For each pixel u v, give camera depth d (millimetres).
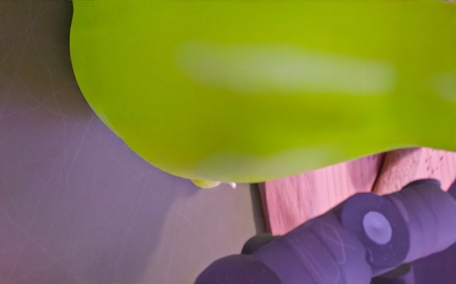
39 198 239
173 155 192
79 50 218
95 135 258
